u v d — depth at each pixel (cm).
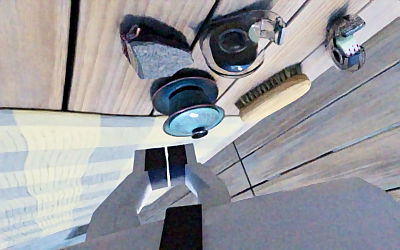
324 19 29.8
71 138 32.9
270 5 24.0
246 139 82.5
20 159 33.4
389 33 49.0
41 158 35.2
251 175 80.7
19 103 24.3
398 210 8.7
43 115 26.4
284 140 69.2
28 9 16.7
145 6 19.1
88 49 21.0
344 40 30.4
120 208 7.8
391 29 48.8
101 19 18.9
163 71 23.1
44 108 26.1
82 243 6.3
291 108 67.1
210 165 101.3
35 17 17.3
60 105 26.6
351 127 54.4
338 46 31.5
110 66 23.6
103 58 22.4
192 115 27.1
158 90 27.5
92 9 18.0
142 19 20.1
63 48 20.2
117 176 56.2
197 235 6.4
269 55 32.3
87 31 19.5
